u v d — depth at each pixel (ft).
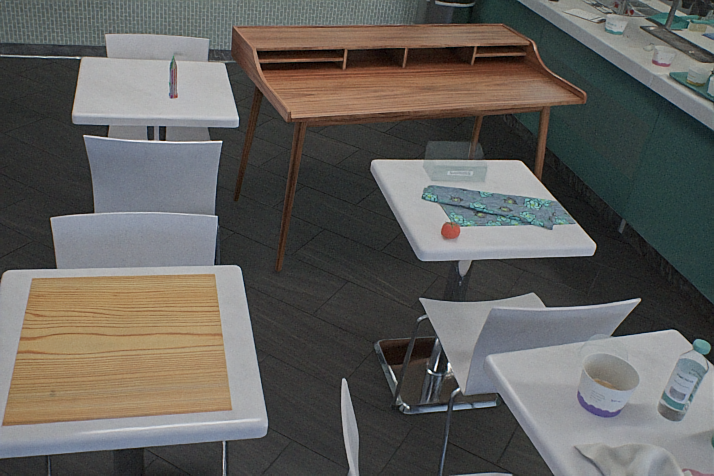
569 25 13.668
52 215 11.472
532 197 8.304
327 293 10.697
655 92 12.124
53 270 6.240
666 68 11.904
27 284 6.046
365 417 8.776
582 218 13.545
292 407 8.762
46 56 16.664
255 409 5.225
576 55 14.125
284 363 9.371
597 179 13.675
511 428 8.925
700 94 10.992
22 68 16.000
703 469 5.286
